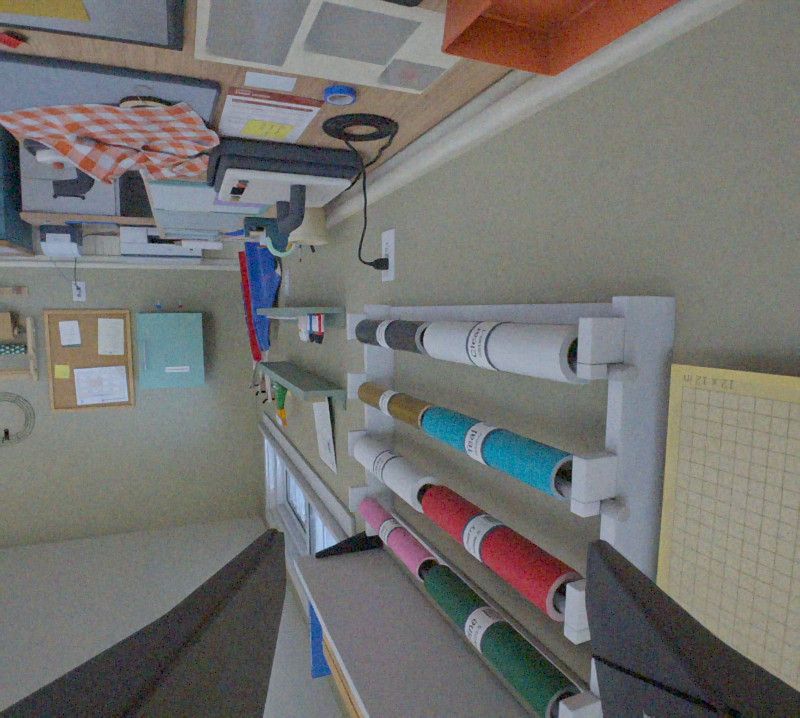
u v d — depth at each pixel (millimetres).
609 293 576
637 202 534
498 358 604
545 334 532
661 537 468
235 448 3424
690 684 52
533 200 691
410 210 1056
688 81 471
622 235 554
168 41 571
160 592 2533
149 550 2986
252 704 74
